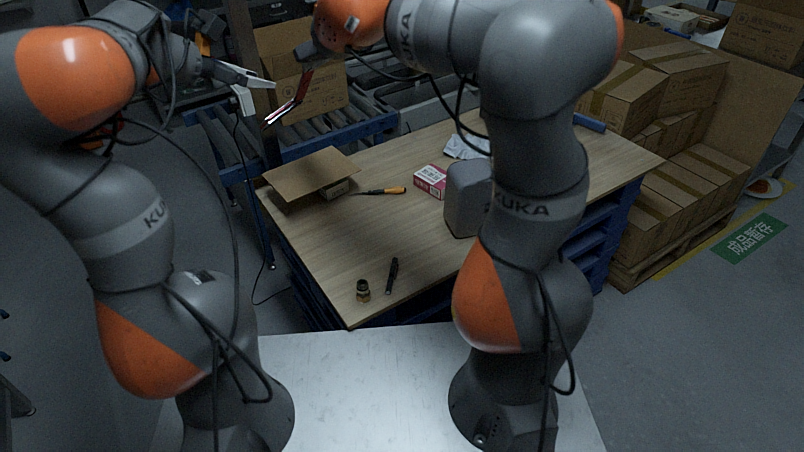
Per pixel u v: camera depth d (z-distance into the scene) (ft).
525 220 2.212
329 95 7.176
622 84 6.378
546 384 2.445
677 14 8.316
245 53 5.046
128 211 2.115
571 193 2.125
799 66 7.218
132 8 2.748
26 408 5.902
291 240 4.768
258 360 3.020
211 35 3.292
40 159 1.948
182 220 8.729
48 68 1.744
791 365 6.116
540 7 1.744
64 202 1.994
